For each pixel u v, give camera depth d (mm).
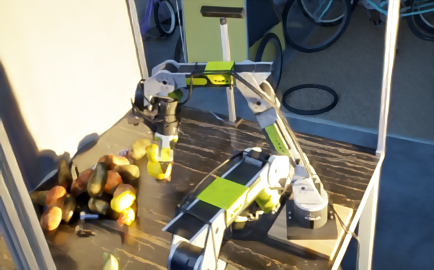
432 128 3116
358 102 3512
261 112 1136
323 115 3421
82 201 1539
